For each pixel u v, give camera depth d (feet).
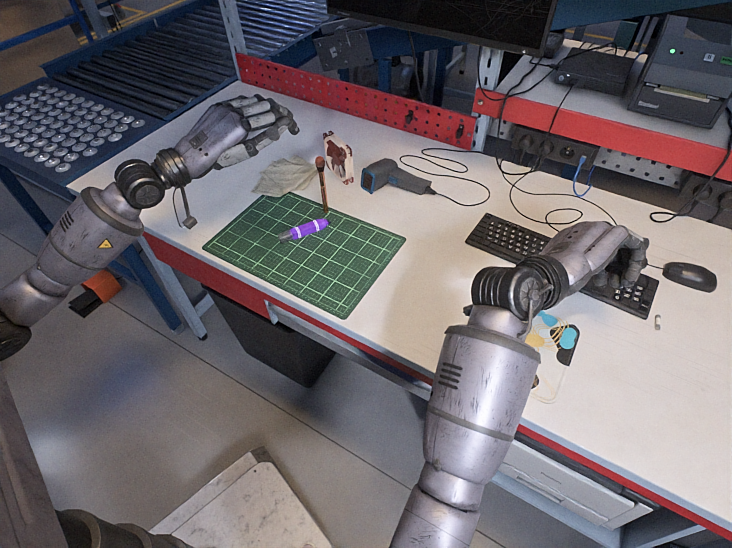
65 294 3.210
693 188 3.634
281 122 3.158
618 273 2.745
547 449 3.334
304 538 4.050
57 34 8.422
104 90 5.563
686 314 3.149
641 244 2.490
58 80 5.887
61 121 5.141
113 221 2.952
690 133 3.495
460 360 1.986
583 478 3.278
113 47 6.504
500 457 1.939
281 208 3.985
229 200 4.087
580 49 4.248
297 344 4.959
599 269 2.299
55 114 5.256
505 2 2.832
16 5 7.749
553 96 3.920
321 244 3.676
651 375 2.845
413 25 3.255
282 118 3.159
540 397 2.754
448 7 3.037
